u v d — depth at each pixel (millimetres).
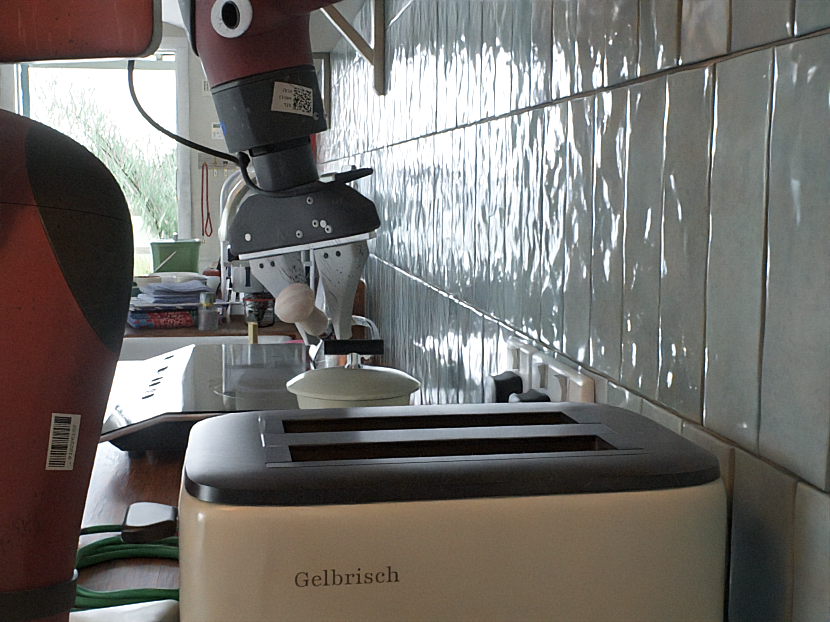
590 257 816
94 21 514
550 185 918
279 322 2747
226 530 460
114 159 11798
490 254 1141
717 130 596
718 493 501
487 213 1157
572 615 483
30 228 551
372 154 2154
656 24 679
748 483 564
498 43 1096
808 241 501
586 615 484
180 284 2759
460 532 471
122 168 11691
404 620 471
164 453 1402
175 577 960
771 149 535
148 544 1023
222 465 489
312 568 462
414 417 596
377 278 2105
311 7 795
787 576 524
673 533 489
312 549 461
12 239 544
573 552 480
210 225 5795
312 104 846
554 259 908
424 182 1549
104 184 598
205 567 465
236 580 461
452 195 1346
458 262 1315
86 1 514
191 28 831
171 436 1356
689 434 635
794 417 516
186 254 3806
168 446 1358
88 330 554
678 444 532
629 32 727
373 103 2129
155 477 1287
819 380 494
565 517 478
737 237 575
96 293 562
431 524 469
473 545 472
